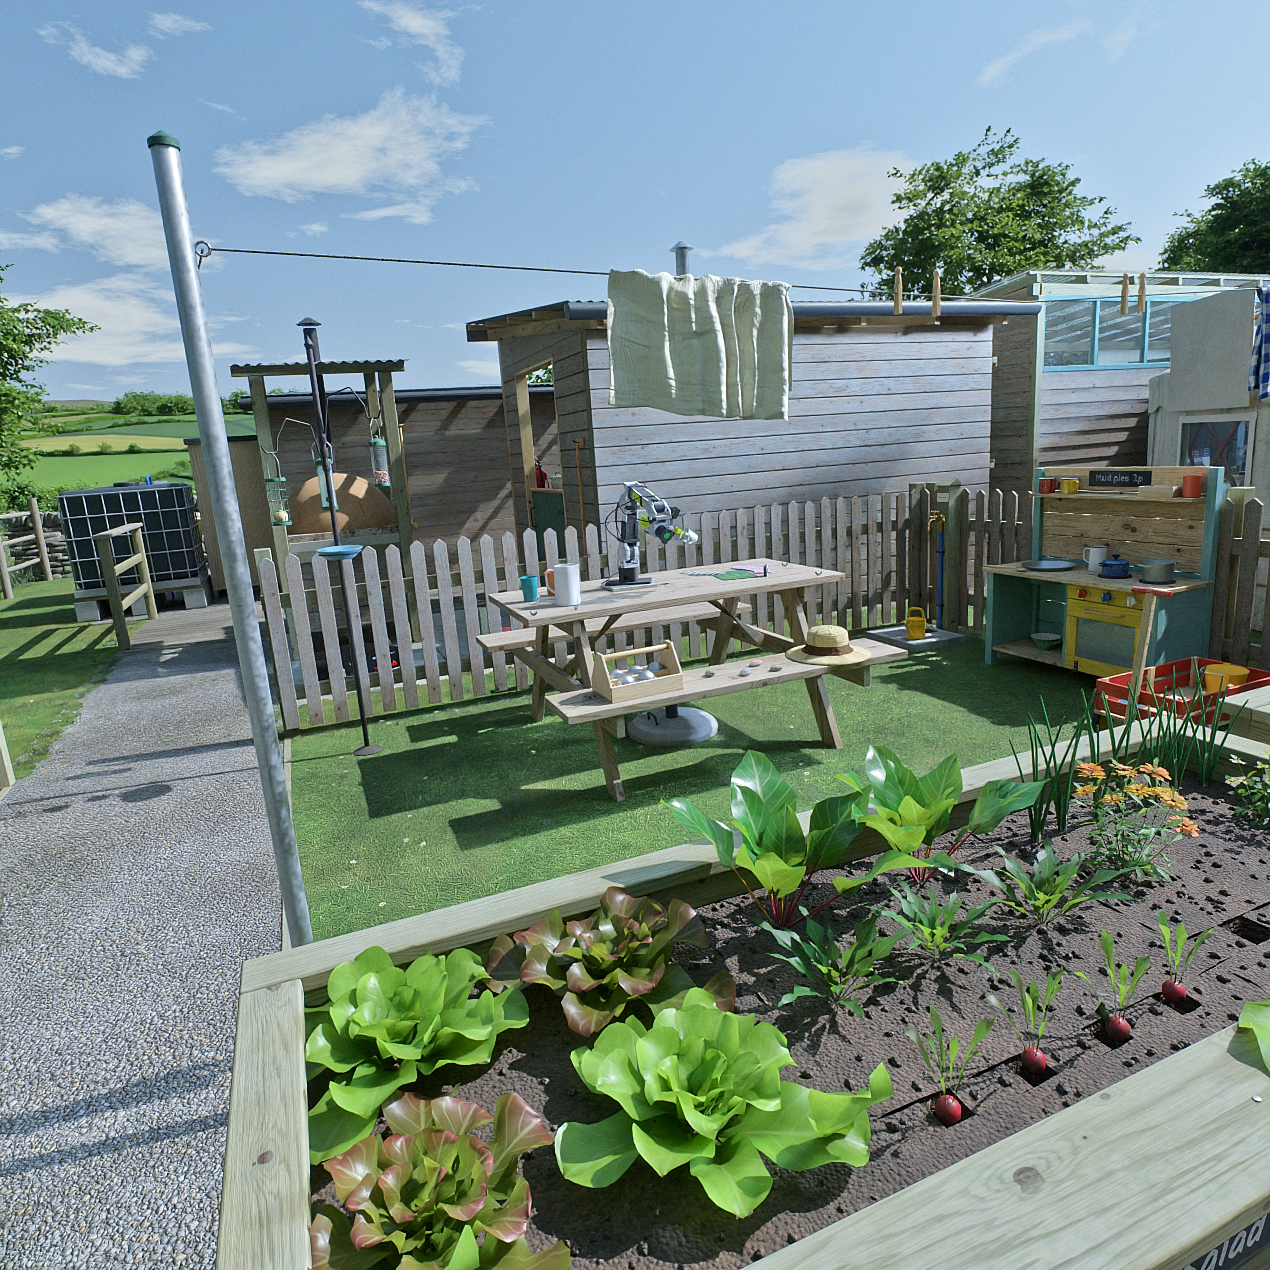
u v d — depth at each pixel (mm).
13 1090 1862
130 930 2504
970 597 5250
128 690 5421
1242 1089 780
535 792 3317
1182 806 1185
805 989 1017
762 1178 770
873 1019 1026
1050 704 3911
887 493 5352
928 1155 828
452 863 2779
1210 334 5059
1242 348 4769
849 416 6036
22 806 3549
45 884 2832
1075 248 34761
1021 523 4795
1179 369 5430
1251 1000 1008
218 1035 2005
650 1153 763
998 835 1463
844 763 3388
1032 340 6859
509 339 6808
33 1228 1506
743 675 3187
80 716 4849
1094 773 1390
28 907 2682
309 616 5936
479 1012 982
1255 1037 844
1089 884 1189
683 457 5581
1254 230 18981
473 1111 840
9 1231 1503
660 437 5490
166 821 3291
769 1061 913
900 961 1137
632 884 1238
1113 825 1465
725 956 1174
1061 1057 943
